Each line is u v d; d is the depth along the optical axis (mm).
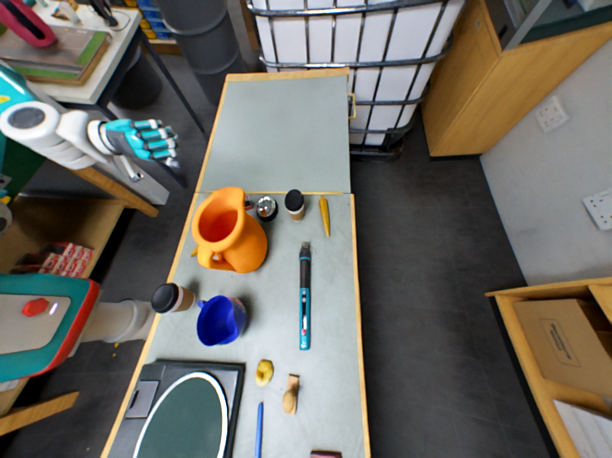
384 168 1803
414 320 1343
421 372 1244
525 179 1393
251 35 2542
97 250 1549
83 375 1443
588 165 1140
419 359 1267
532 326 1166
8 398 1266
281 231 664
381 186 1739
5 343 459
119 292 1624
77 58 1293
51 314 511
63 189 1811
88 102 1221
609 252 1073
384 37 1113
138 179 399
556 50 1141
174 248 1718
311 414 483
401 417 1181
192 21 1794
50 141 317
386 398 1214
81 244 1580
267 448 472
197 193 757
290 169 756
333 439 465
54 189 1824
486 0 1269
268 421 487
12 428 1196
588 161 1141
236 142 835
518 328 1217
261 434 476
